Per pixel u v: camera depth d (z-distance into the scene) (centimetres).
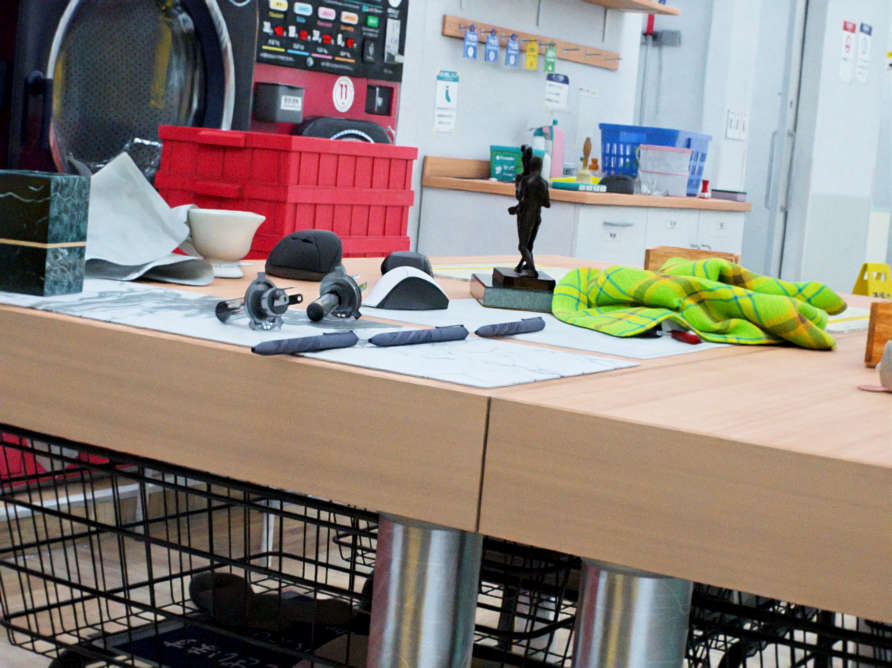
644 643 114.9
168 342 128.7
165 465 151.5
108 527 157.6
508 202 487.9
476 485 115.0
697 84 720.5
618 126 563.8
